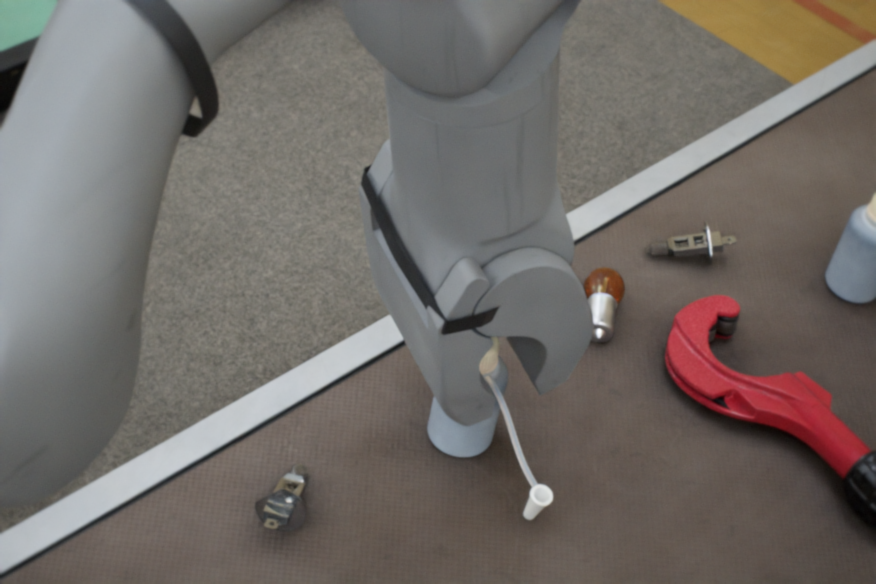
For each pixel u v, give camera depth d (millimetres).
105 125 362
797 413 780
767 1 2667
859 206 944
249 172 2168
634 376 816
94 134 360
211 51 391
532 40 557
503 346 823
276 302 1981
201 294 1978
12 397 357
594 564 721
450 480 751
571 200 2192
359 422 773
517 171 578
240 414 767
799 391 785
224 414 766
